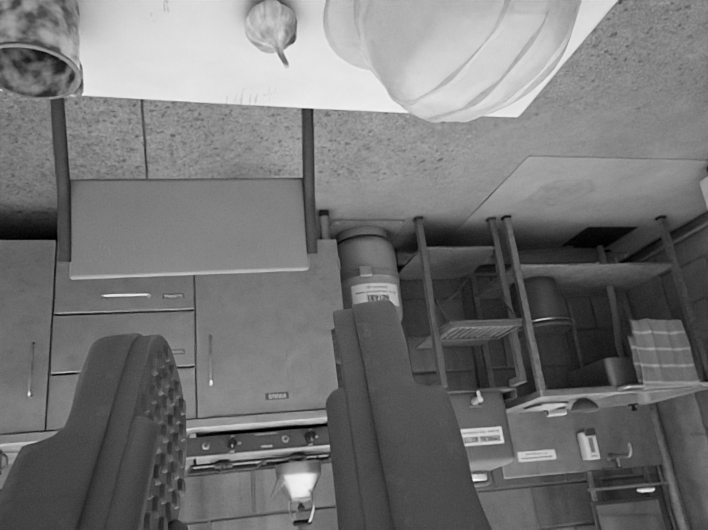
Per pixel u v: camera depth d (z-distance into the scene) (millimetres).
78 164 2429
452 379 3635
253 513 3165
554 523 3483
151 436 94
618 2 1918
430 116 686
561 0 585
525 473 3334
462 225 3337
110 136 2280
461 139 2536
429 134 2477
